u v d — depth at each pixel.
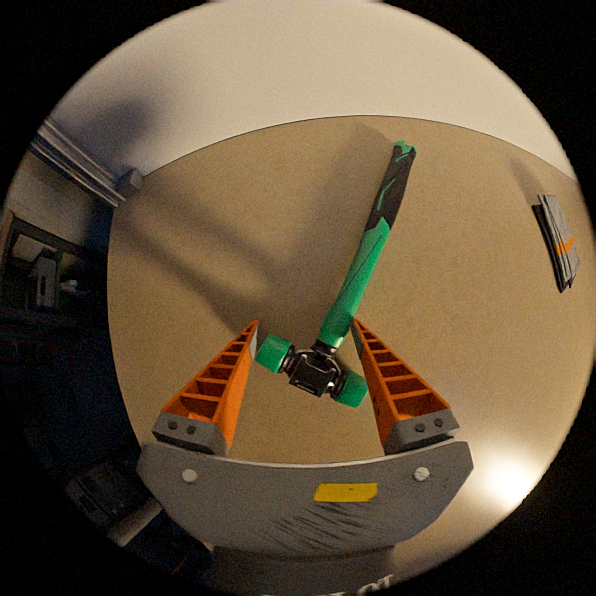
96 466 0.450
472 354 0.159
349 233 0.184
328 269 0.181
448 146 0.194
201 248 0.193
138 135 0.151
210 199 0.201
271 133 0.210
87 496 0.241
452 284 0.171
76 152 0.105
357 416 0.161
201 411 0.093
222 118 0.180
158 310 0.188
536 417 0.126
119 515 0.287
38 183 0.291
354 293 0.157
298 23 0.069
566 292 0.145
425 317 0.169
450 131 0.199
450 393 0.156
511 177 0.182
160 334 0.184
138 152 0.175
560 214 0.137
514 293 0.161
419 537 0.116
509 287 0.163
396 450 0.065
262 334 0.177
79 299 0.932
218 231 0.194
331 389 0.147
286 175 0.198
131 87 0.085
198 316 0.184
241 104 0.167
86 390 0.985
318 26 0.073
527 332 0.152
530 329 0.152
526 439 0.122
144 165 0.200
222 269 0.188
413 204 0.184
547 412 0.120
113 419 0.941
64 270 0.815
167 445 0.066
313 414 0.165
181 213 0.201
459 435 0.146
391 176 0.169
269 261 0.186
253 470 0.054
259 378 0.172
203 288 0.187
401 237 0.180
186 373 0.177
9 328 0.300
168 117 0.148
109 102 0.084
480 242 0.173
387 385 0.097
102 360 1.004
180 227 0.199
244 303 0.182
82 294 0.896
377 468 0.051
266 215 0.192
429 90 0.145
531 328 0.152
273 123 0.208
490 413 0.145
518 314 0.157
